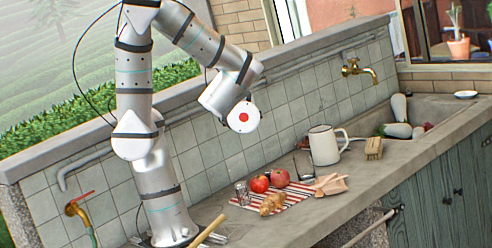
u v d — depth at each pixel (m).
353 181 2.252
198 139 2.368
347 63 2.906
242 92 1.945
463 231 2.785
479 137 2.778
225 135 2.457
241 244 1.985
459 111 2.739
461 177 2.705
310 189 2.257
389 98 3.171
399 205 2.391
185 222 2.037
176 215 2.009
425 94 3.104
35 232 1.966
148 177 1.940
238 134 2.503
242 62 1.899
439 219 2.618
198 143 2.371
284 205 2.177
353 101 2.975
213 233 2.058
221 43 1.853
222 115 1.922
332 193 2.171
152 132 1.849
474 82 2.945
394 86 3.191
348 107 2.955
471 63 2.916
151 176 1.939
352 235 2.349
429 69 3.082
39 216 1.958
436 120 2.995
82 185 2.053
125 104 1.786
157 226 2.017
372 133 2.994
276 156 2.670
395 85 3.196
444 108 2.933
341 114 2.927
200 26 1.814
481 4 2.731
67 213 2.024
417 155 2.355
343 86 2.909
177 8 1.769
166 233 2.018
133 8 1.654
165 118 2.247
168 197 1.979
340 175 2.303
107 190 2.125
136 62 1.734
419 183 2.470
